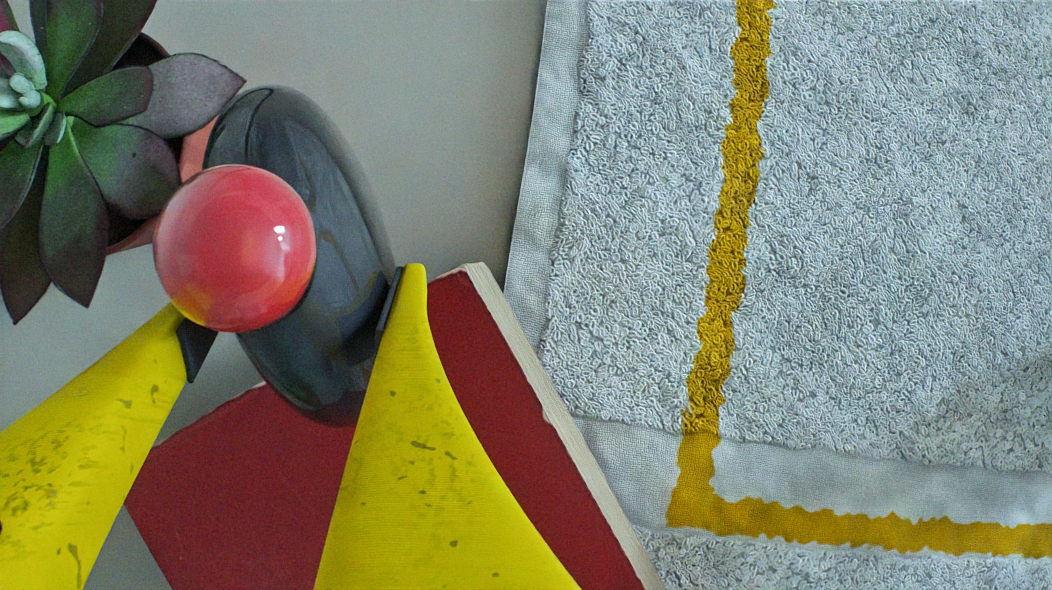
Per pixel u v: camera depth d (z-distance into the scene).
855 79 0.199
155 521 0.189
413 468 0.086
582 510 0.173
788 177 0.201
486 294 0.183
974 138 0.198
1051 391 0.197
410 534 0.076
